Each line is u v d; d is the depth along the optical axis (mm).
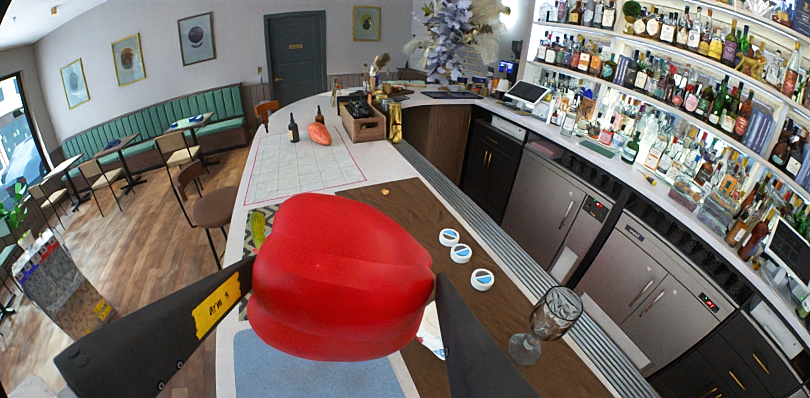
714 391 537
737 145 650
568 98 1763
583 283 1512
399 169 947
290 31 3476
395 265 96
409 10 3996
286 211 99
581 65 1510
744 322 480
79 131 2110
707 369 622
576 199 1491
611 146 1423
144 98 2705
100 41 1701
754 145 562
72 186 1867
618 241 1235
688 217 803
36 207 1318
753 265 478
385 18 3932
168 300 57
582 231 1495
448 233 637
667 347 896
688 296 811
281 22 3310
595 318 1441
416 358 389
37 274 484
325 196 111
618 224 1224
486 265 576
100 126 2286
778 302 313
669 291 923
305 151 1049
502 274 554
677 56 920
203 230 2037
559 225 1661
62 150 1965
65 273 776
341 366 363
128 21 1869
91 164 1599
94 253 1458
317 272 83
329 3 3401
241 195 752
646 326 1049
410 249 105
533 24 1762
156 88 2754
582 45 1526
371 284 86
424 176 934
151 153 2860
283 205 104
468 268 567
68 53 1345
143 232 1871
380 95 1253
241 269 95
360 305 82
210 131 3214
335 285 82
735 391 412
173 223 2057
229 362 331
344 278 84
